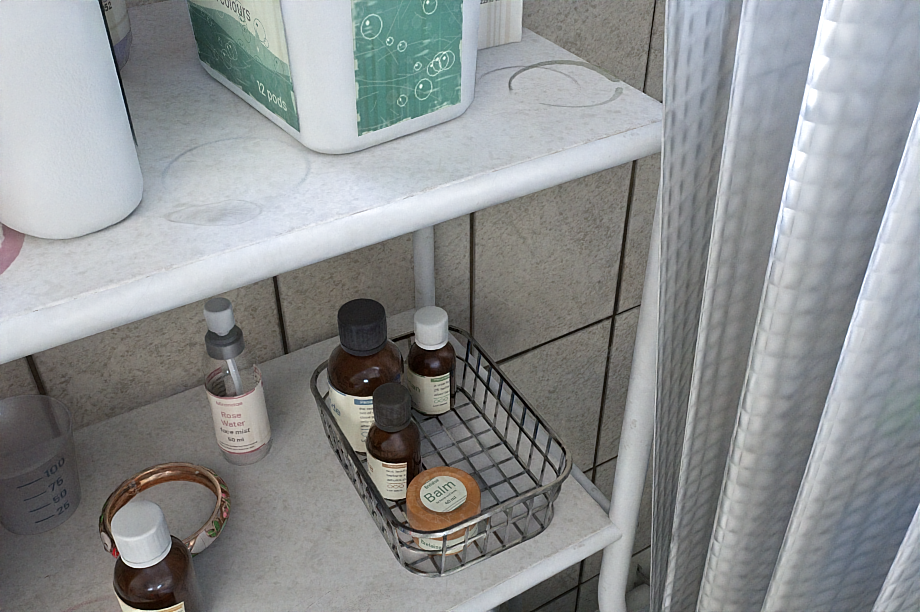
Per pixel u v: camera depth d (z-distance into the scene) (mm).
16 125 258
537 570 489
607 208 755
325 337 664
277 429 570
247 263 283
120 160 282
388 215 304
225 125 350
